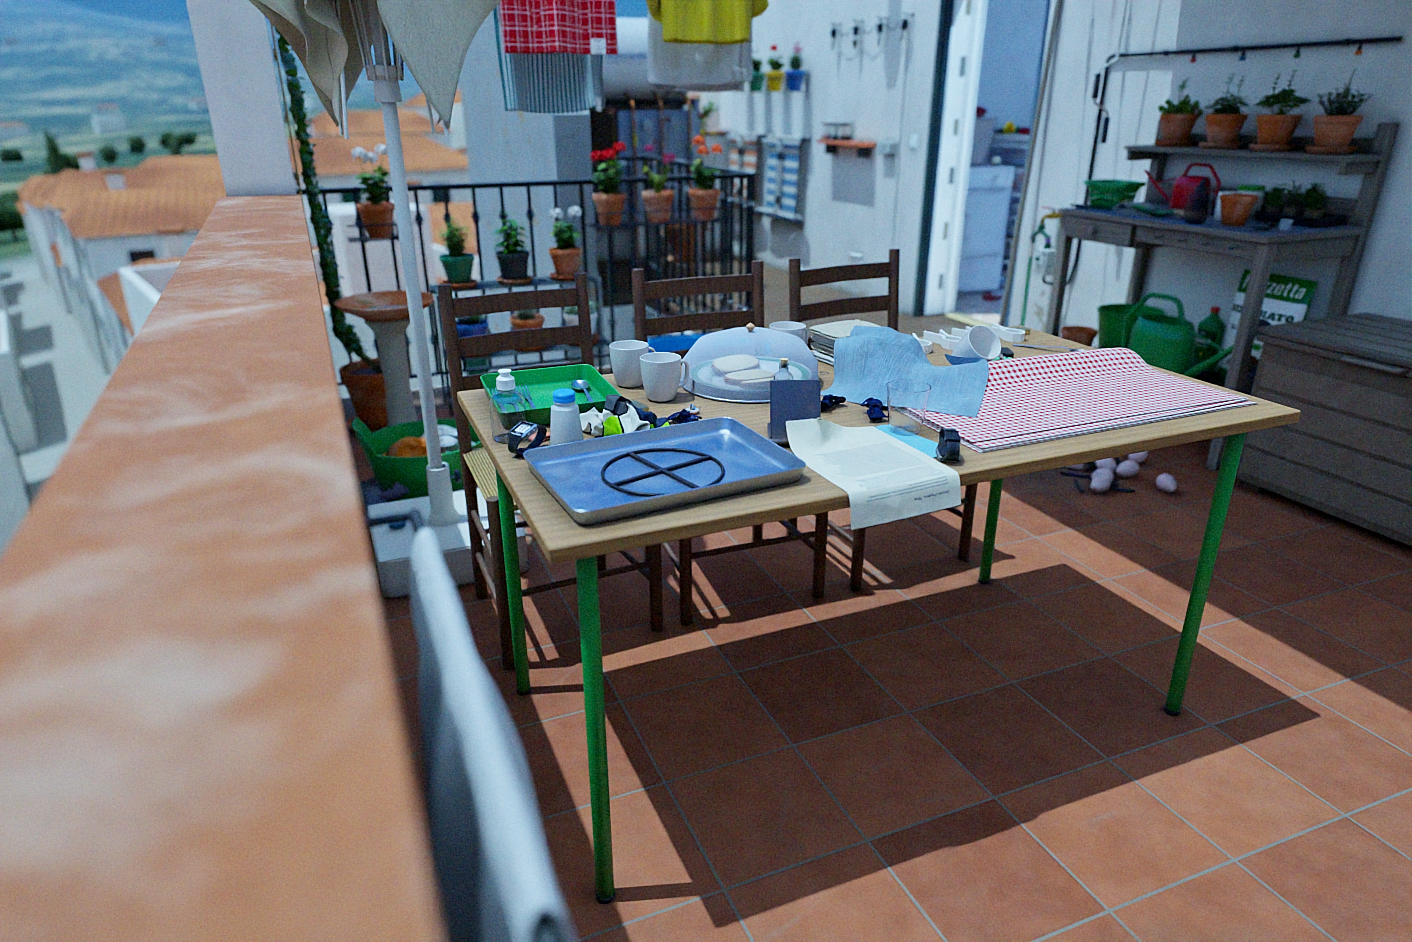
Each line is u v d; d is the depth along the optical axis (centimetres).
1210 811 182.9
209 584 60.1
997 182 623.1
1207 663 229.8
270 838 39.6
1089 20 428.6
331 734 45.9
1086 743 201.7
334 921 35.6
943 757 197.5
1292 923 158.7
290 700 48.5
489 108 630.1
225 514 70.1
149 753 44.8
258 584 60.0
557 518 136.1
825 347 213.9
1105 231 373.5
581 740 203.2
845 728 206.6
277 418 90.9
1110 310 421.5
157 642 53.8
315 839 39.5
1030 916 159.7
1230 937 156.0
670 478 149.0
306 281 157.9
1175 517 308.3
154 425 89.1
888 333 201.1
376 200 391.5
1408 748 200.5
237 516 69.8
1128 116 416.6
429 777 91.0
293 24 206.0
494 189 658.4
